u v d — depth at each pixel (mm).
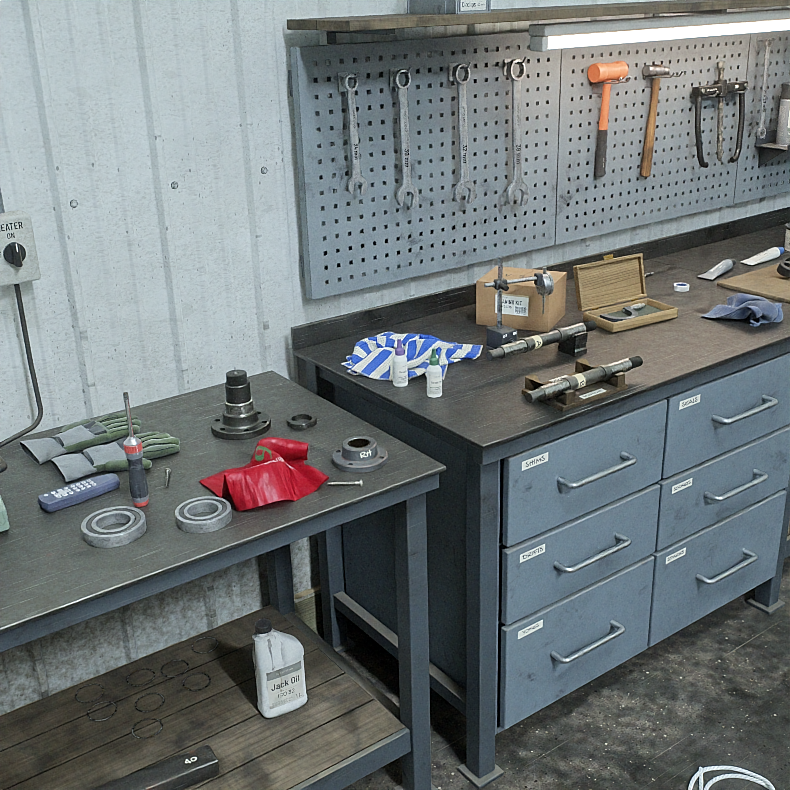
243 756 2151
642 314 2666
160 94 2173
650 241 3201
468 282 2865
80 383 2259
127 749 2181
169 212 2245
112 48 2083
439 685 2398
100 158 2136
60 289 2169
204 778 2085
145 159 2196
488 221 2764
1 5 1935
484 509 2067
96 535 1712
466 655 2247
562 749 2437
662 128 3075
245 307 2456
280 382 2415
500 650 2282
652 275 3047
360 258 2543
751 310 2567
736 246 3344
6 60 1969
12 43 1967
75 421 2279
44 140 2052
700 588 2641
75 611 1587
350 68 2364
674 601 2583
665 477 2393
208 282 2374
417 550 2042
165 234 2258
